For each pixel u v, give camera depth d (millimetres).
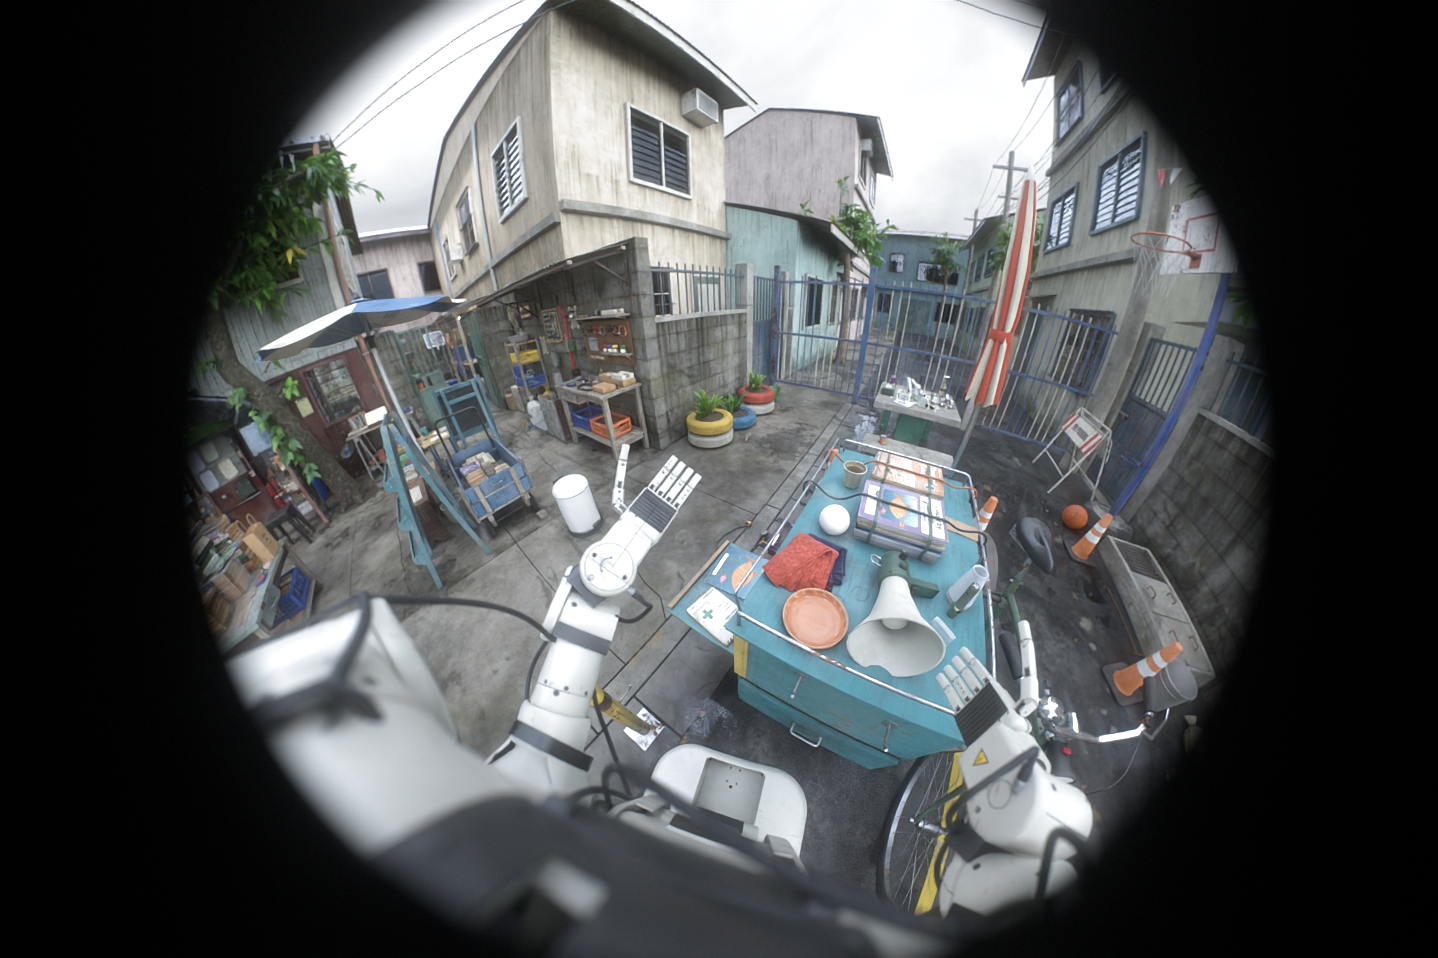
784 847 189
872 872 474
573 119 2112
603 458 3069
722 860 61
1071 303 2988
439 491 1436
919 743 447
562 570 1762
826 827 645
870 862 507
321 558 1447
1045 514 2003
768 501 2439
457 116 2691
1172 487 1112
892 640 533
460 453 2156
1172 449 1155
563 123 2059
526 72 1710
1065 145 2296
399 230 5469
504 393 4581
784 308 4826
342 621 85
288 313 1436
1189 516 896
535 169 2433
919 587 622
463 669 1085
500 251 3732
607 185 2866
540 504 2368
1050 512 2016
